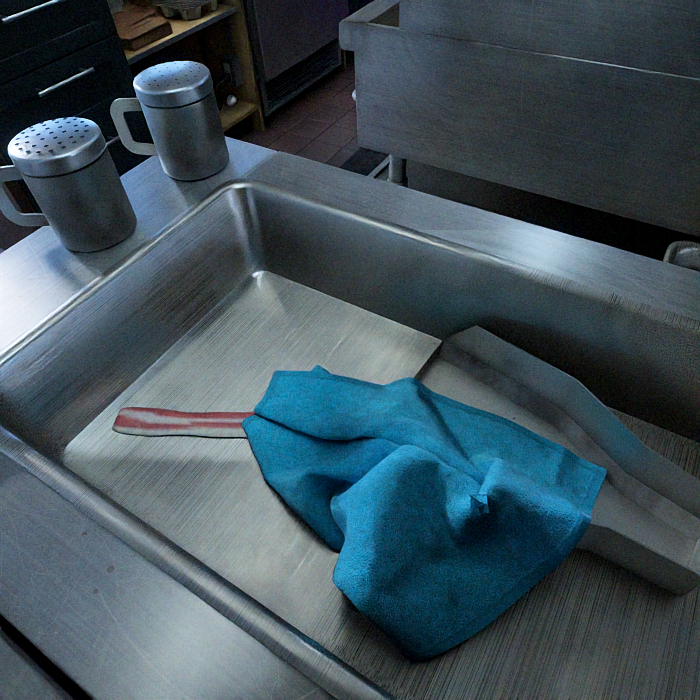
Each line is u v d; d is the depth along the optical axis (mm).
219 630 261
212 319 539
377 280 504
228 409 465
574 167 725
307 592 362
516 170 773
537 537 335
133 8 1986
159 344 504
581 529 328
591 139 689
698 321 375
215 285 544
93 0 1590
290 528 392
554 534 331
